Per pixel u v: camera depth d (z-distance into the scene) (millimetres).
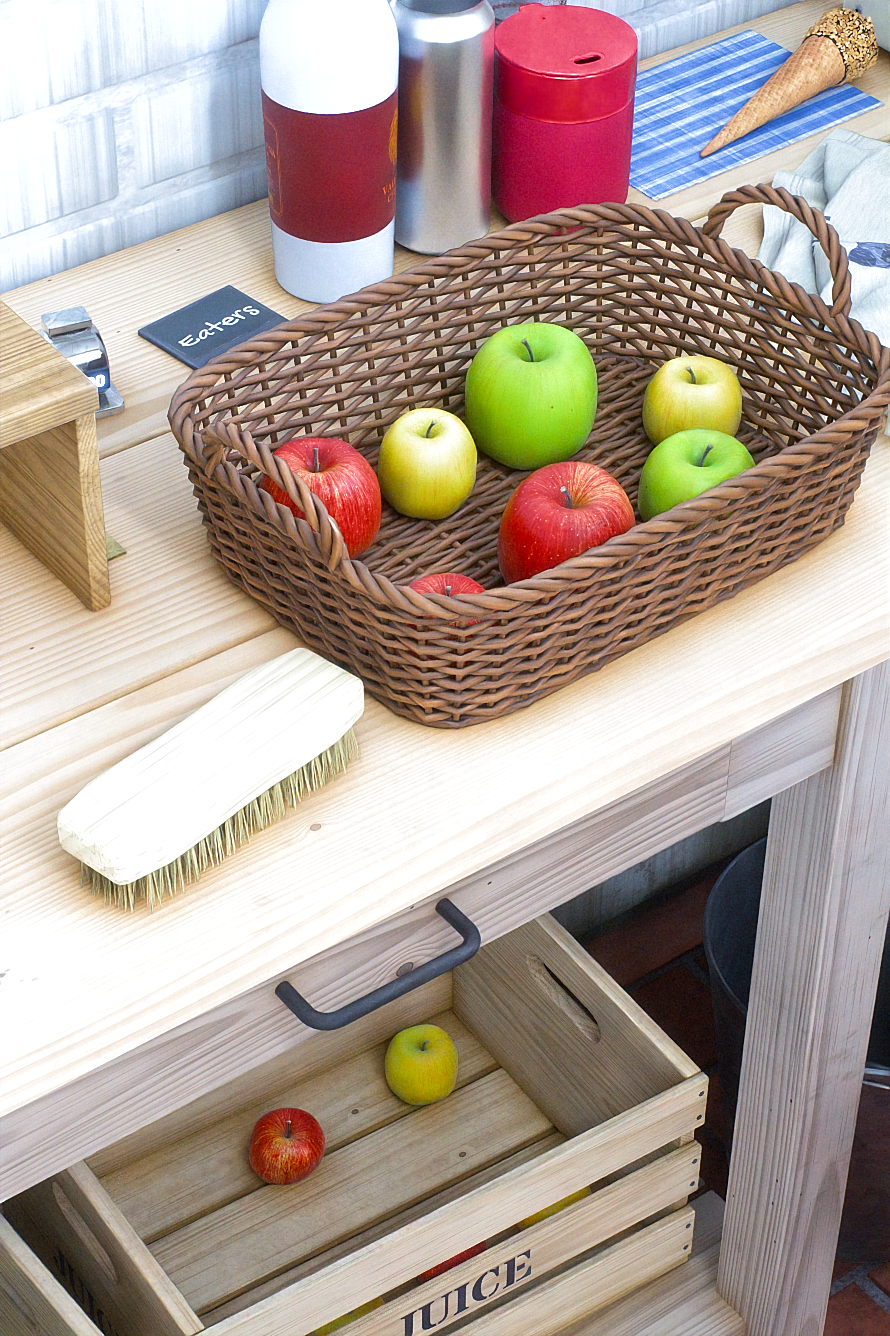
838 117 1910
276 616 1495
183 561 1538
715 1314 2004
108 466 1604
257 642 1486
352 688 1389
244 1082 2109
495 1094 2144
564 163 1745
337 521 1490
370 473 1503
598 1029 2022
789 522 1502
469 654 1389
